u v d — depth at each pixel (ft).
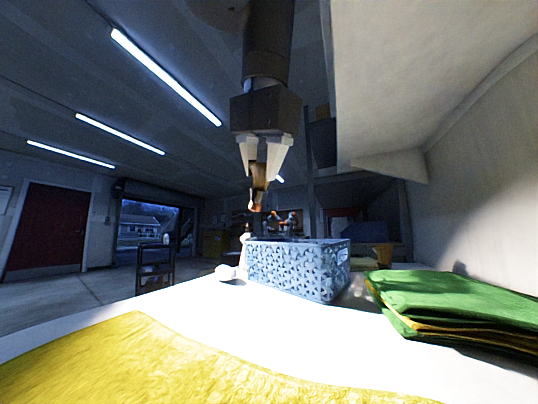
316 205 14.204
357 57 0.678
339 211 5.885
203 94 4.845
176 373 0.357
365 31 0.565
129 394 0.288
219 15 0.474
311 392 0.313
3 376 0.326
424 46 0.593
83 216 9.685
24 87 3.944
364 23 0.538
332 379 0.357
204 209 20.897
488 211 0.777
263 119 0.634
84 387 0.296
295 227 14.082
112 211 11.421
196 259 16.887
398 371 0.353
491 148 0.728
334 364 0.407
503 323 0.372
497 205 0.721
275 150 0.706
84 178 9.826
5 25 2.859
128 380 0.320
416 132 1.226
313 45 3.445
